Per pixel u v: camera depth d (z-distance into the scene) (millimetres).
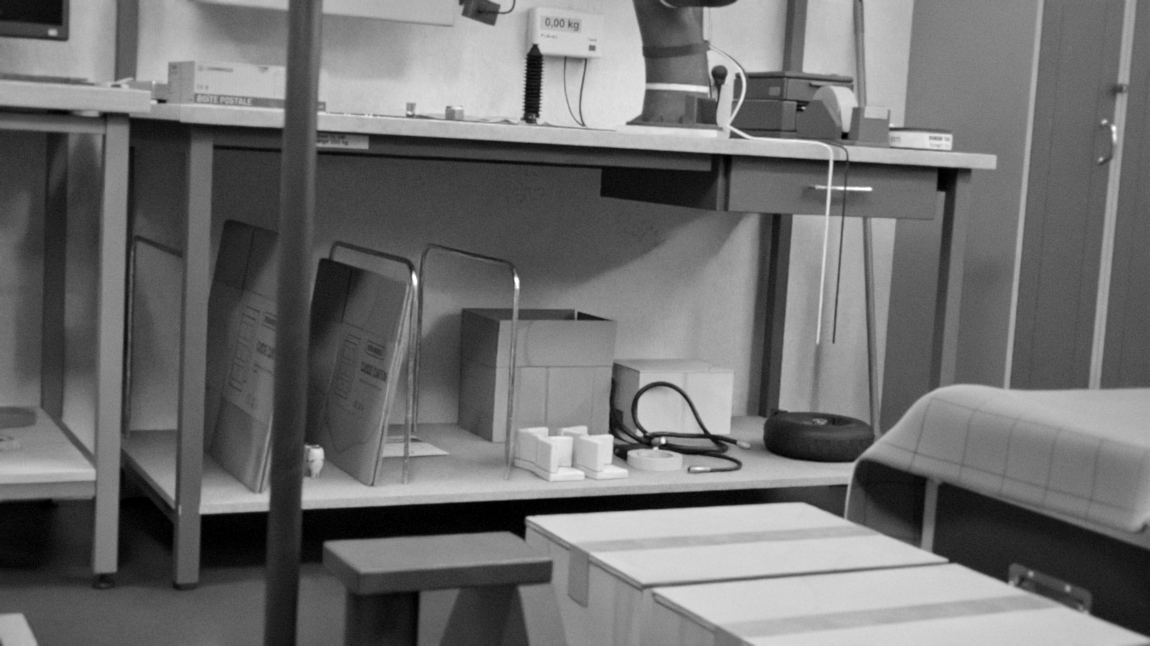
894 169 3594
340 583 3131
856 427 3807
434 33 3908
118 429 2973
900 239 4537
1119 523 1817
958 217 3687
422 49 3900
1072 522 1930
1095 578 1899
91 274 3633
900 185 3607
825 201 3526
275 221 3798
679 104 3484
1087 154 4178
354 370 3414
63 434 3281
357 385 3385
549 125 3409
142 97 2888
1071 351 4238
